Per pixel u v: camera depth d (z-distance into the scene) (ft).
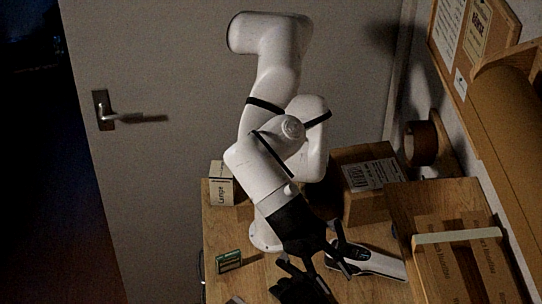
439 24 4.949
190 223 7.479
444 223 4.215
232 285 5.415
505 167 3.014
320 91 6.434
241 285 5.416
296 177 5.085
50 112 11.294
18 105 11.433
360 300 5.312
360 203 5.659
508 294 3.689
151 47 5.841
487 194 4.354
